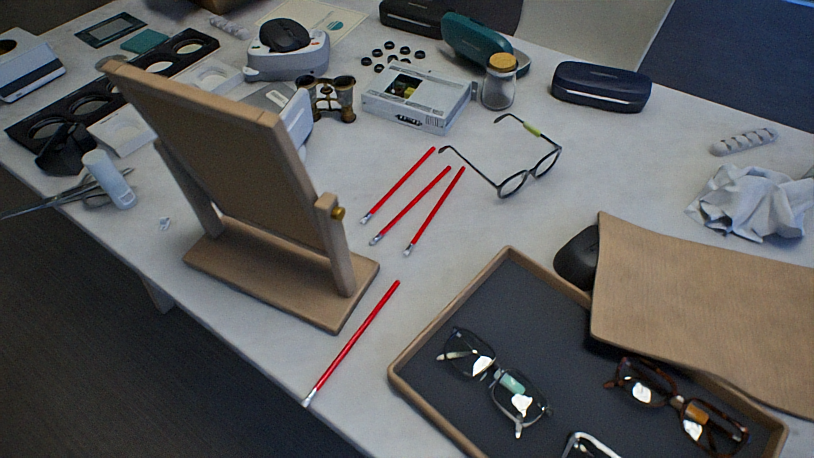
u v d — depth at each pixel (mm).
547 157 702
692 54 2234
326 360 569
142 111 473
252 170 475
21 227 1690
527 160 769
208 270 633
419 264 650
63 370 1360
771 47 2250
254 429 1246
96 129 813
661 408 518
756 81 2095
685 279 616
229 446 1222
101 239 693
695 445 478
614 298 569
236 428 1249
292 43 866
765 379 534
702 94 2051
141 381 1334
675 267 627
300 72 900
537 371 547
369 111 847
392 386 548
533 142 795
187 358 1372
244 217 621
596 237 629
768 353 557
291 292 607
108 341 1411
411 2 1005
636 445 496
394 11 993
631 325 548
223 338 601
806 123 1919
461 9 2548
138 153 802
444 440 511
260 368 580
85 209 728
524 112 843
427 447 507
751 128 801
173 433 1246
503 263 639
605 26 1305
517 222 691
